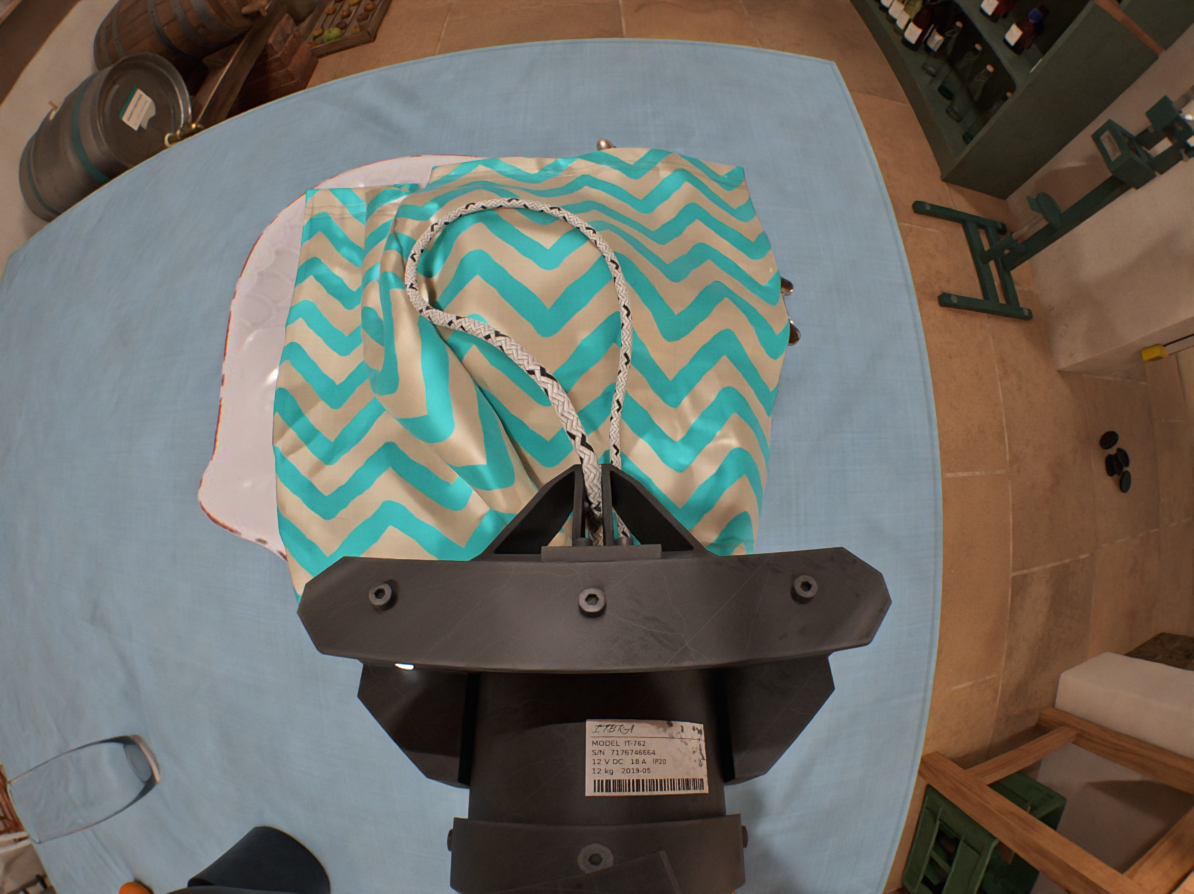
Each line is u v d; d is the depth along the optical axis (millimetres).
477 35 1292
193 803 254
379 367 216
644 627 76
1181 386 1003
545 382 139
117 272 325
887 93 1202
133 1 510
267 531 202
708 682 96
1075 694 831
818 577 80
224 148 334
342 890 242
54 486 299
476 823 69
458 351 211
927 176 1150
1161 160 365
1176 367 1015
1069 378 1045
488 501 208
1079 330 919
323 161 320
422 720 92
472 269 209
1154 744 457
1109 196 576
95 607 280
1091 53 417
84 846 238
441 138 315
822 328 282
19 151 497
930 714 953
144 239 327
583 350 222
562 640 75
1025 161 907
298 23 1405
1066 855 348
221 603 276
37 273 347
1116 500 980
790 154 301
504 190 239
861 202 294
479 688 99
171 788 256
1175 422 988
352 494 227
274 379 234
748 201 293
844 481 270
